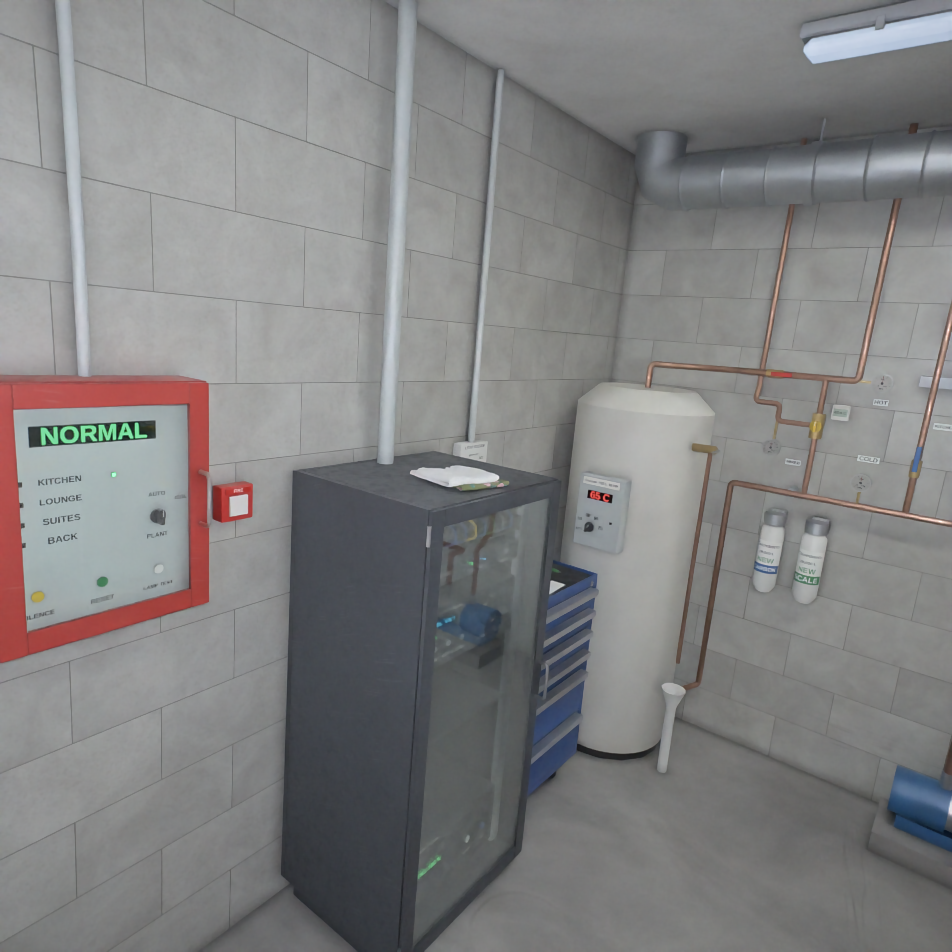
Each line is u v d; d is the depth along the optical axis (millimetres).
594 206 2859
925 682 2663
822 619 2858
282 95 1622
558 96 2391
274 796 2045
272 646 1923
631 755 2954
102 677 1546
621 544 2702
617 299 3191
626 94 2323
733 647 3101
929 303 2509
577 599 2431
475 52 2078
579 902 2195
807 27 1739
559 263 2729
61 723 1495
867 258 2607
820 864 2456
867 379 2653
